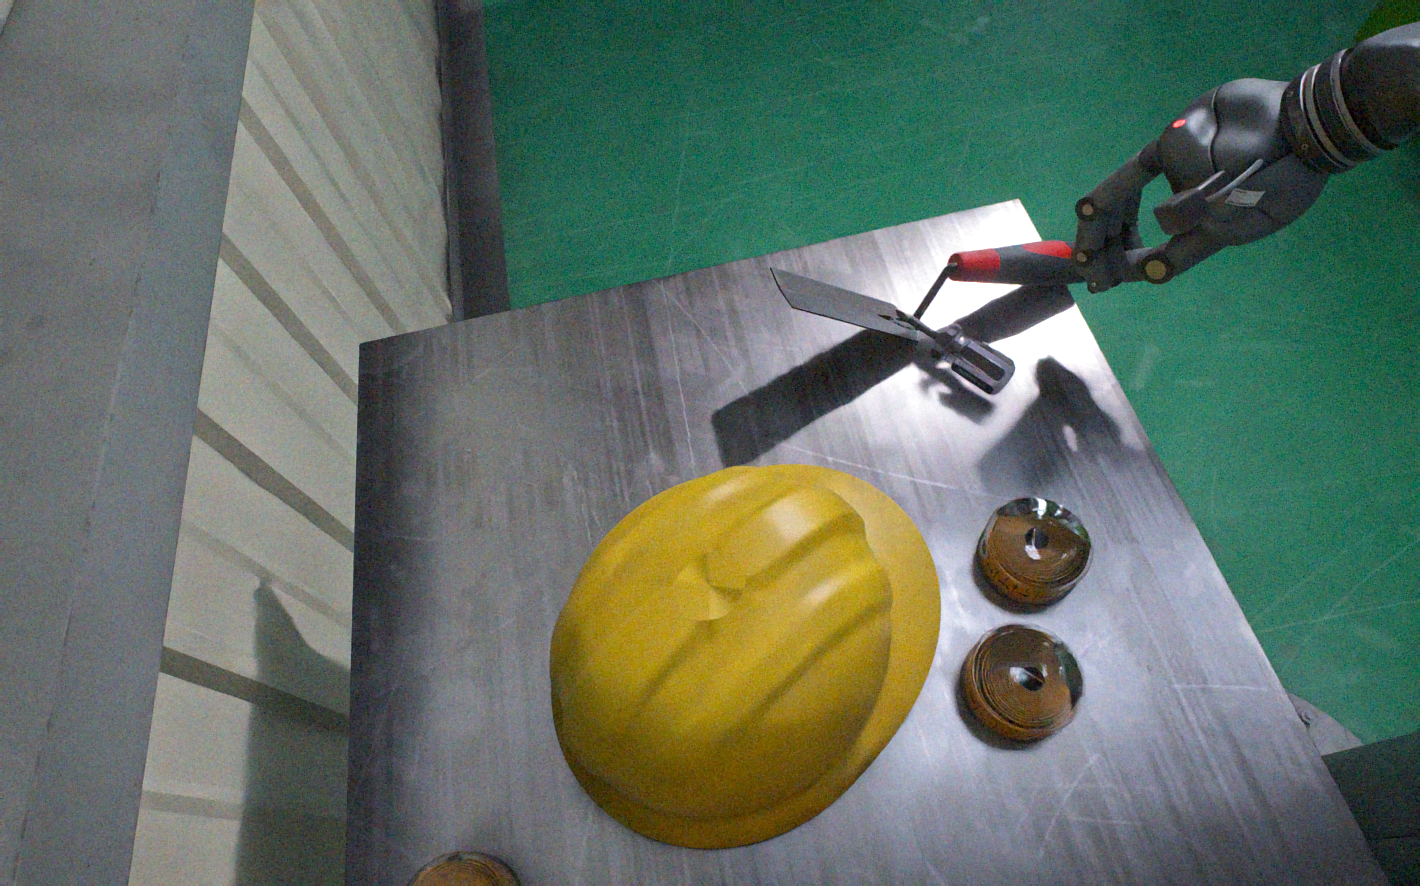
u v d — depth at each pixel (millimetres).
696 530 441
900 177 1793
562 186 1888
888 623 476
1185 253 521
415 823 508
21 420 415
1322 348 1483
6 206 499
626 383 653
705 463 611
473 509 612
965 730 502
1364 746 804
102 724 364
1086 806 475
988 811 479
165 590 423
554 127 1990
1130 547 547
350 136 1286
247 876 686
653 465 615
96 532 385
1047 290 656
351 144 1285
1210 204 435
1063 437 591
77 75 559
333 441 1021
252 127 981
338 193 1225
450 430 649
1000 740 497
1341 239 1594
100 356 431
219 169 571
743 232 1762
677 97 1997
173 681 649
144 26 580
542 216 1847
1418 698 1189
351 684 556
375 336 1249
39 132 532
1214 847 459
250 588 781
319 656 880
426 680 552
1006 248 615
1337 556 1300
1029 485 576
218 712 695
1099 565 543
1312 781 470
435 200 1780
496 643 559
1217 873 453
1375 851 725
